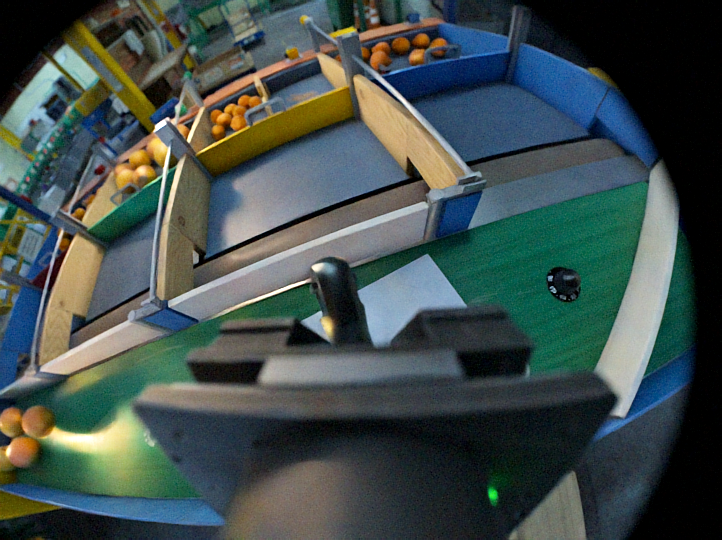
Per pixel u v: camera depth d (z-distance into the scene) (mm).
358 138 614
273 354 57
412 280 392
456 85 588
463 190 299
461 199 316
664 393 164
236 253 550
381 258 420
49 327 586
